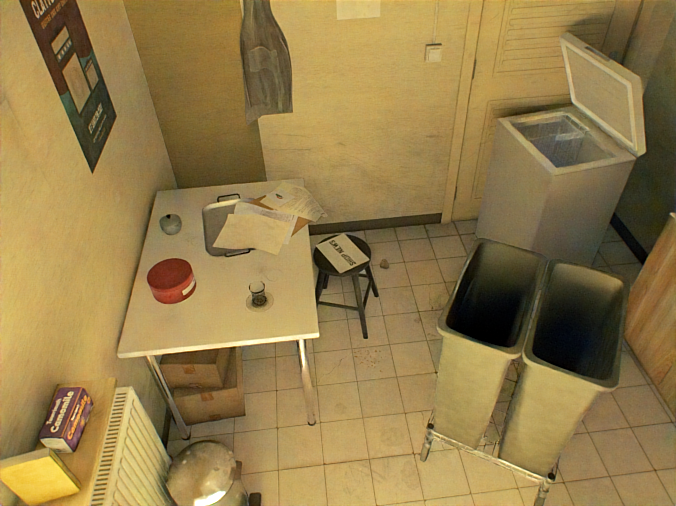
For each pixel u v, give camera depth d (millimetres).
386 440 2357
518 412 1852
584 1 2577
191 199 2501
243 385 2587
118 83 2182
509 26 2621
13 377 1233
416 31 2584
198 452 1940
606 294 1914
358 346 2745
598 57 2349
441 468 2256
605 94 2455
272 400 2524
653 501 2129
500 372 1752
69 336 1533
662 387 2390
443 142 3037
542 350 2230
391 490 2194
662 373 2381
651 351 2445
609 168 2479
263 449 2343
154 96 2661
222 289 2060
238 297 2026
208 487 1848
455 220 3460
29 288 1341
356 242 2675
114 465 1526
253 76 2609
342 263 2561
